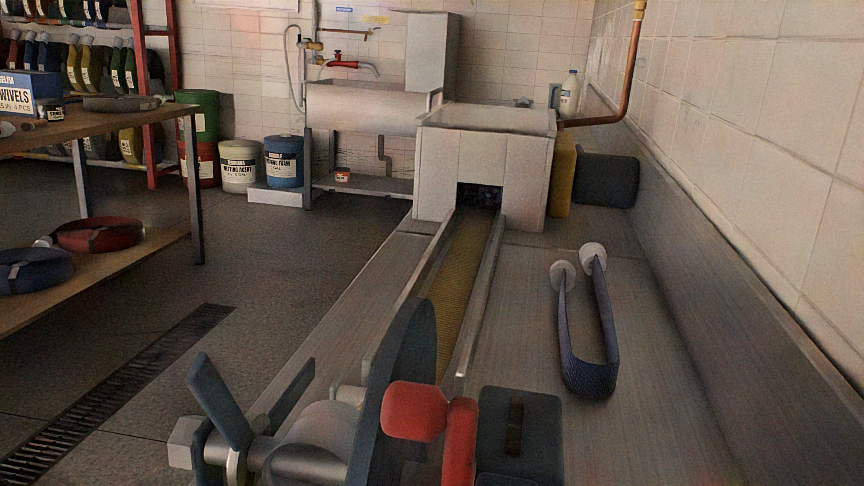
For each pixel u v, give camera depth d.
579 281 1.033
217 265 3.121
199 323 2.527
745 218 0.722
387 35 4.196
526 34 4.033
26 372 2.112
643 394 0.713
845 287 0.482
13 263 2.409
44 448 1.758
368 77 4.312
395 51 4.221
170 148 4.766
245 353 2.321
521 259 1.117
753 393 0.587
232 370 2.204
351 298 0.913
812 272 0.539
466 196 1.326
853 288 0.470
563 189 1.281
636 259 1.169
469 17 4.063
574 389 0.701
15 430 1.822
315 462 0.359
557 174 1.273
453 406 0.230
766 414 0.552
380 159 4.174
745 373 0.613
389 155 4.466
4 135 1.908
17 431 1.818
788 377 0.517
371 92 3.777
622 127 1.739
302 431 0.358
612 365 0.687
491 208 1.404
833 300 0.498
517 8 3.992
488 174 1.249
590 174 1.345
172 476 1.682
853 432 0.412
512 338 0.825
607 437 0.632
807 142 0.581
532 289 0.988
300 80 4.330
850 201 0.489
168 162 4.640
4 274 2.274
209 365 0.306
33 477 1.648
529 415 0.345
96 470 1.685
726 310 0.691
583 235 1.277
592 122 1.669
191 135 2.889
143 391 2.049
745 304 0.635
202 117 4.304
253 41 4.377
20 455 1.733
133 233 2.784
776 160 0.650
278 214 4.001
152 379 2.119
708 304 0.759
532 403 0.356
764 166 0.682
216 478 0.390
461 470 0.235
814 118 0.572
